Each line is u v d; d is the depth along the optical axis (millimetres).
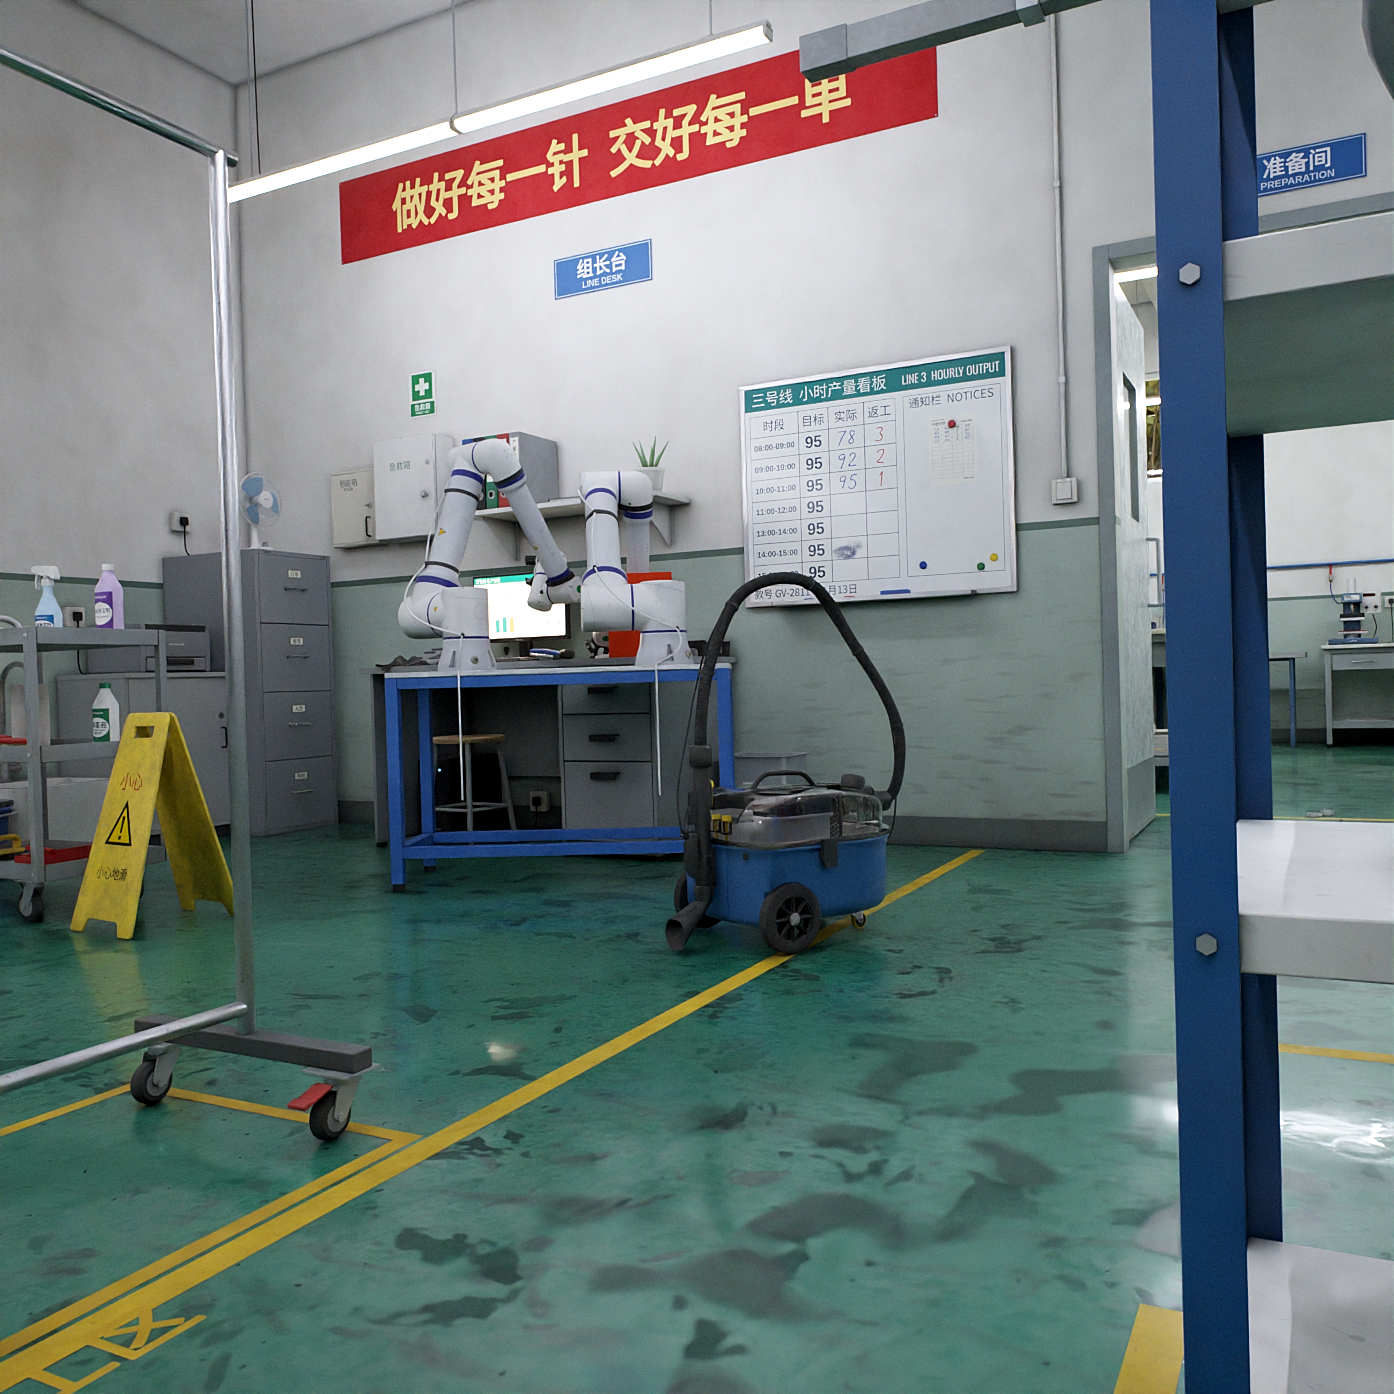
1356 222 650
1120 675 4292
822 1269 1342
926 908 3380
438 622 4096
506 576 5303
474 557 5588
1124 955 2762
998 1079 1949
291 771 5669
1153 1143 1669
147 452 5731
